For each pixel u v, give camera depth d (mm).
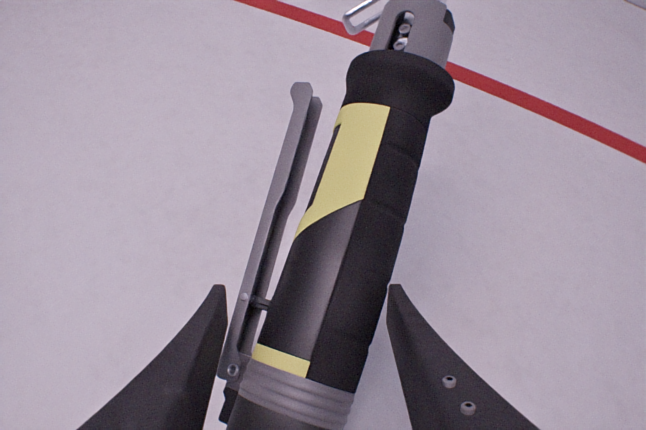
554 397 193
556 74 324
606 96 316
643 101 318
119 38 314
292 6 346
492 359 202
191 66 299
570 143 284
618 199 260
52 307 202
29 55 301
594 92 317
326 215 140
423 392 102
